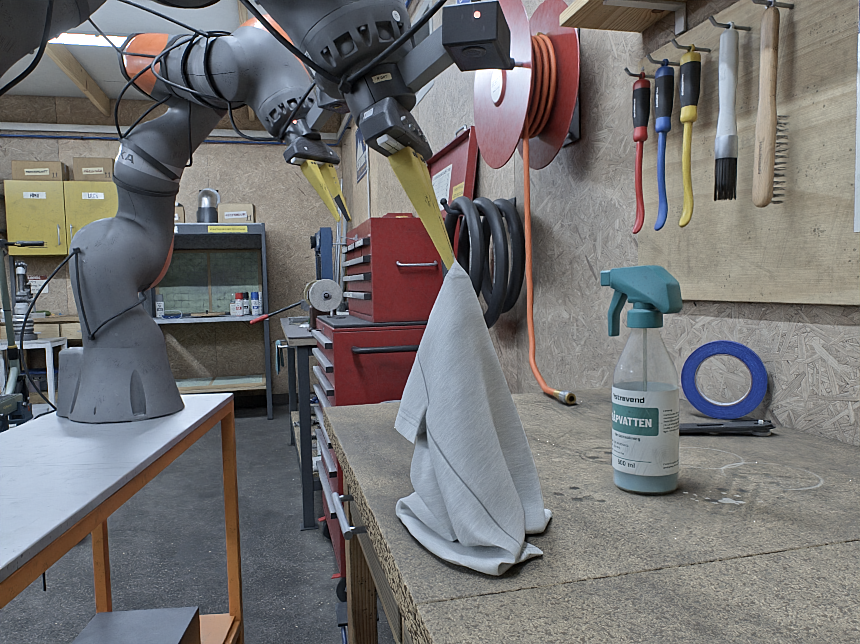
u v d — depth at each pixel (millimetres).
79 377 1431
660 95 1099
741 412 977
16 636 2062
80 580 2451
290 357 4416
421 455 556
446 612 431
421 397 551
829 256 839
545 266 1730
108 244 1358
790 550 519
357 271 2467
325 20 526
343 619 1690
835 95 821
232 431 1700
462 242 2059
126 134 1356
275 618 2136
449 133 2560
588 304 1507
